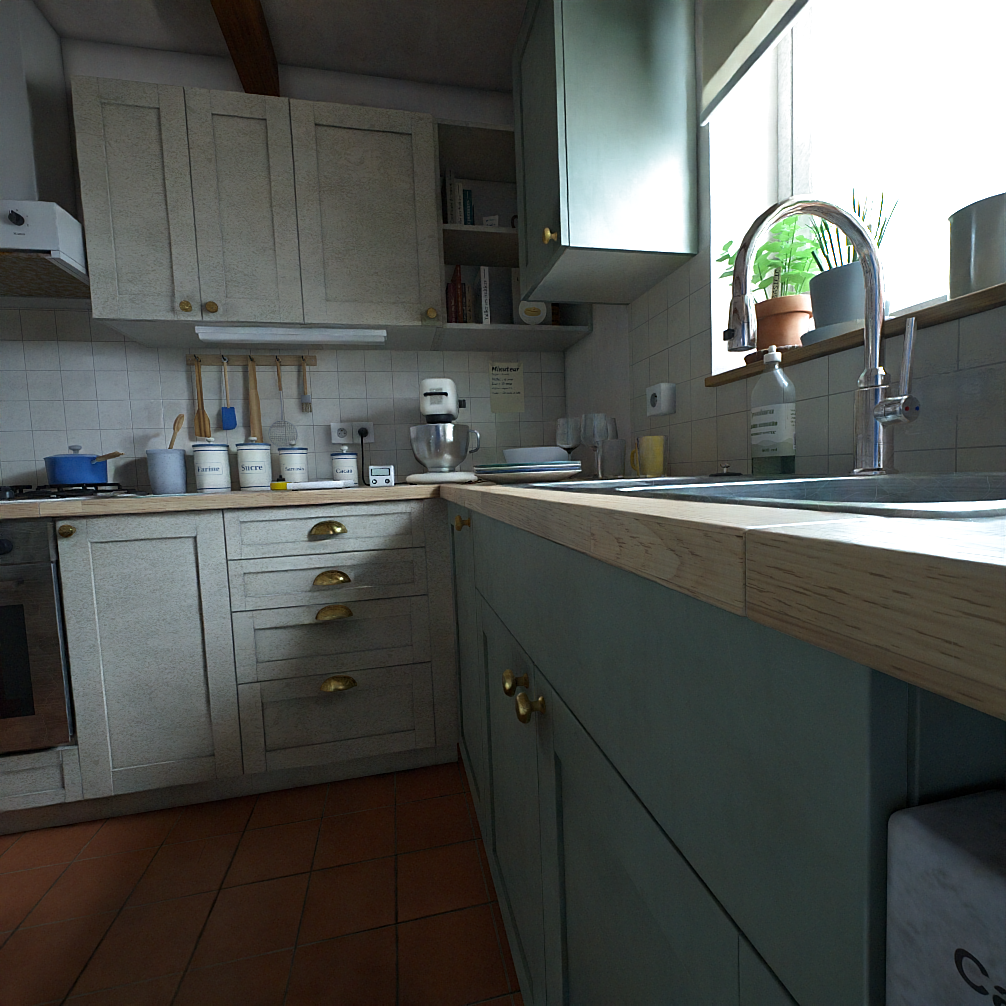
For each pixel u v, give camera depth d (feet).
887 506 0.755
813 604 0.567
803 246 3.793
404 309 5.643
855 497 2.199
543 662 1.905
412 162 5.594
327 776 5.180
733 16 3.436
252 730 4.779
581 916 1.713
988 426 2.158
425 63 6.328
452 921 3.509
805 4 2.841
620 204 3.892
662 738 1.051
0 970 3.284
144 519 4.481
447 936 3.396
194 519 4.568
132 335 5.613
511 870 2.896
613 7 3.790
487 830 3.547
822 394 2.972
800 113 3.754
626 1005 1.379
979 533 0.546
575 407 6.911
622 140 3.866
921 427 2.430
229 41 5.410
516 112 4.800
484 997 2.990
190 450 6.286
